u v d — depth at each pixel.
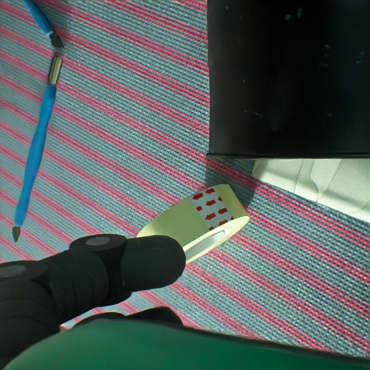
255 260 0.311
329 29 0.181
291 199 0.298
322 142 0.184
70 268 0.186
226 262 0.321
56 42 0.373
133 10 0.343
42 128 0.382
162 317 0.206
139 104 0.345
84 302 0.188
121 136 0.354
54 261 0.188
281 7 0.187
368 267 0.279
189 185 0.330
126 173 0.354
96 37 0.359
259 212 0.308
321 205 0.290
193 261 0.333
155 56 0.337
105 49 0.356
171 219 0.274
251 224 0.311
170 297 0.343
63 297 0.181
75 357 0.101
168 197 0.339
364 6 0.178
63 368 0.100
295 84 0.186
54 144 0.385
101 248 0.198
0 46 0.406
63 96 0.378
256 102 0.195
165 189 0.340
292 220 0.298
